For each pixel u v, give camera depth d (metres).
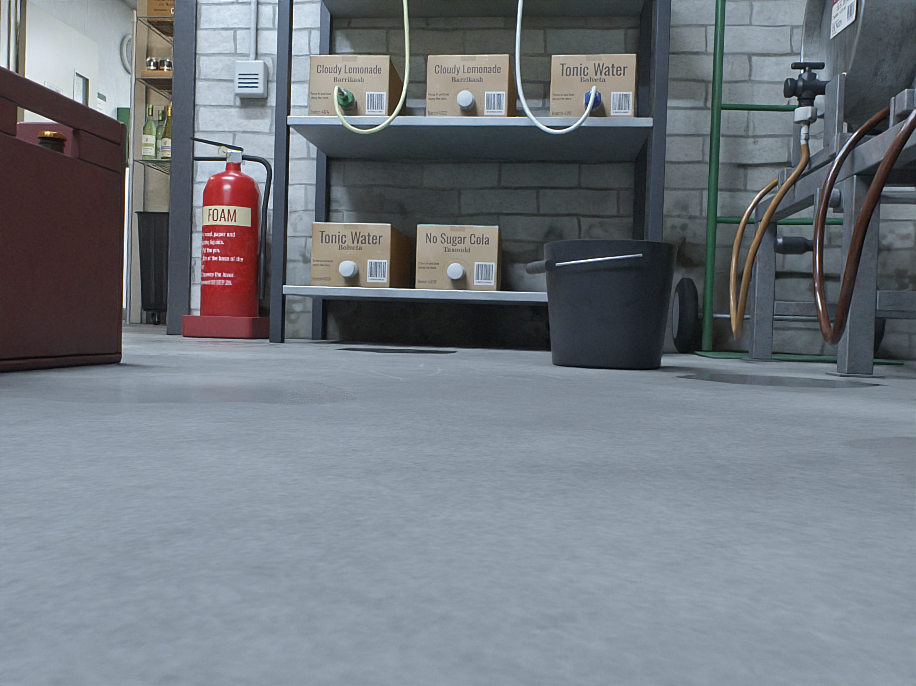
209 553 0.212
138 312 4.915
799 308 1.762
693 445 0.440
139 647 0.151
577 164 2.318
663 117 1.897
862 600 0.191
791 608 0.184
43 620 0.163
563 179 2.323
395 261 2.093
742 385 0.949
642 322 1.220
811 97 1.493
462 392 0.731
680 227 2.292
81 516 0.246
